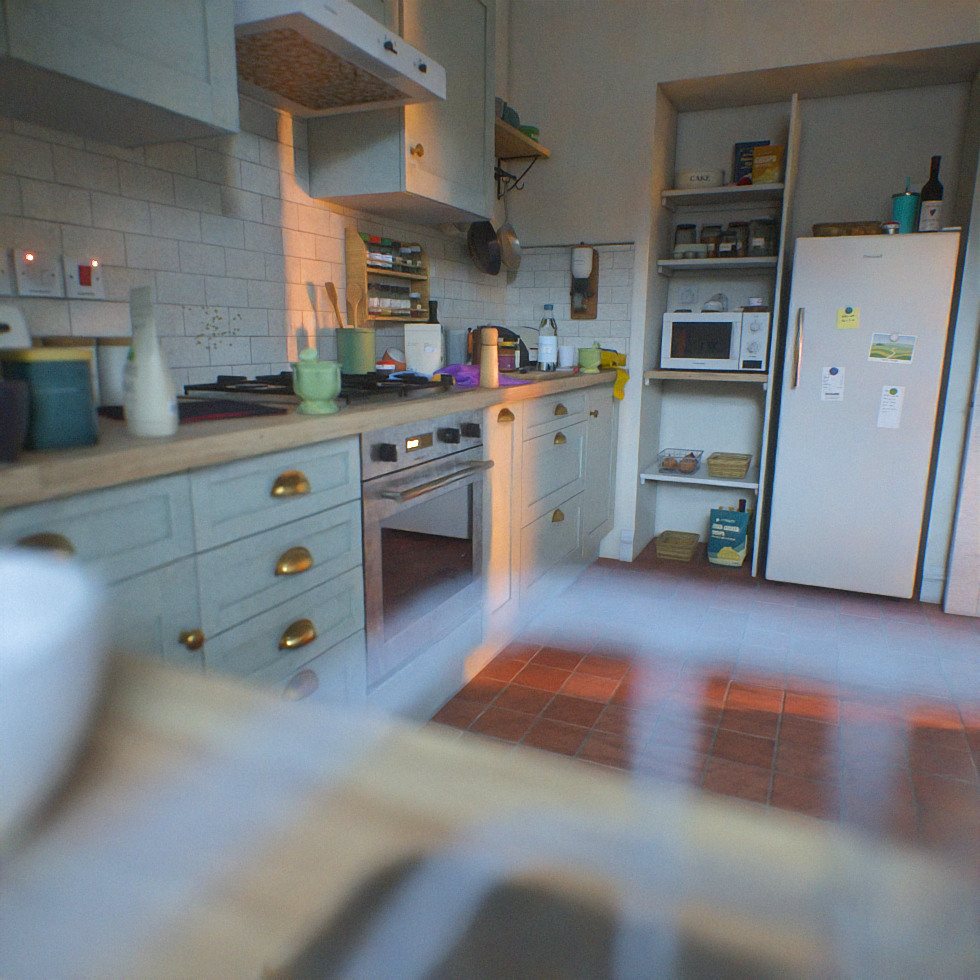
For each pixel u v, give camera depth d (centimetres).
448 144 225.6
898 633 270.2
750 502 371.7
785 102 333.3
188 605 113.6
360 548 155.7
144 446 100.3
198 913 20.2
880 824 164.4
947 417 288.6
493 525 221.5
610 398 329.0
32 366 92.7
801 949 19.2
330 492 144.2
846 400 287.3
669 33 304.1
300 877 21.6
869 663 10.7
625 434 342.7
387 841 23.1
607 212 327.6
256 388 174.6
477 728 202.6
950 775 183.1
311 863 22.1
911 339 274.6
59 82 117.3
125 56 122.8
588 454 303.0
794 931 19.8
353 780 26.2
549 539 270.2
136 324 112.8
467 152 237.3
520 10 327.0
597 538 327.9
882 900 20.9
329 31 149.1
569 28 319.9
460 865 12.5
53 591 27.1
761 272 348.4
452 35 221.8
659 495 390.2
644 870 12.7
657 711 12.3
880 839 159.4
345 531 151.5
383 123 203.9
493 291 339.4
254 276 199.3
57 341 139.2
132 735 29.0
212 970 18.4
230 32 142.7
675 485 385.7
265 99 193.5
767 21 289.1
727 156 347.1
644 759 188.7
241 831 23.5
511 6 328.3
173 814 6.8
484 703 216.3
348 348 223.9
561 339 346.1
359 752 28.0
